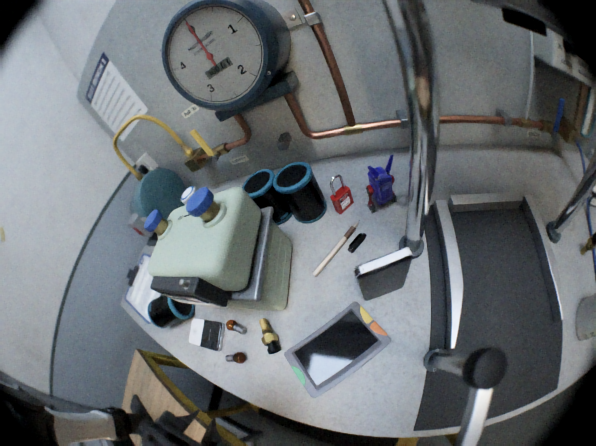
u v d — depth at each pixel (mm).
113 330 545
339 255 351
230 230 236
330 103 388
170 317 358
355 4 186
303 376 225
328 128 447
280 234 354
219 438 105
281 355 284
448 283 217
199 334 353
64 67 242
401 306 252
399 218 337
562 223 98
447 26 149
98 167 556
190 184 772
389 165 284
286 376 258
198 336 351
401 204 351
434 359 160
